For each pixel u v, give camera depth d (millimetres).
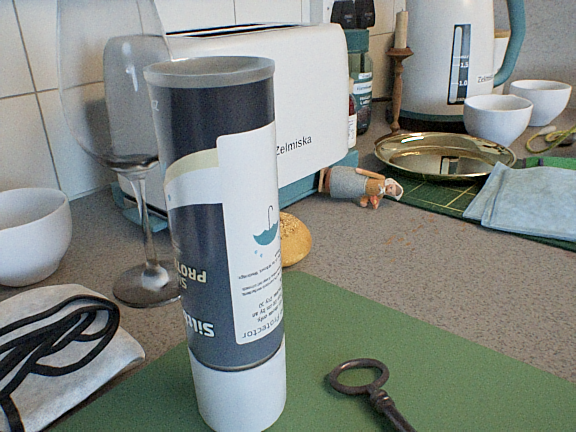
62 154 553
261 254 205
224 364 223
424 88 760
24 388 282
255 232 199
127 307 373
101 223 511
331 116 532
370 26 858
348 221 497
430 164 632
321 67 497
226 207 189
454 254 430
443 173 600
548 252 427
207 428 253
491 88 778
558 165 536
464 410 258
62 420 275
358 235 468
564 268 403
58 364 292
